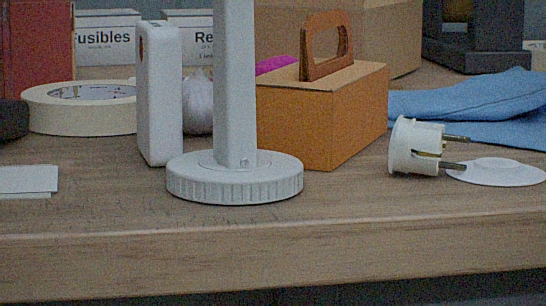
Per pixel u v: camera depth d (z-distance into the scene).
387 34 0.996
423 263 0.573
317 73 0.684
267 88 0.661
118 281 0.537
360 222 0.558
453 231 0.572
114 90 0.847
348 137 0.686
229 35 0.585
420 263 0.572
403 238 0.566
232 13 0.583
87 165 0.671
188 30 1.121
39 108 0.761
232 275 0.550
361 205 0.583
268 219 0.554
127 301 0.591
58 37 0.875
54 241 0.524
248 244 0.547
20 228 0.531
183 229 0.538
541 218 0.582
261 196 0.579
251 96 0.595
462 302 0.639
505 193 0.611
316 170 0.664
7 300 0.526
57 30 0.873
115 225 0.540
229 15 0.583
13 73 0.874
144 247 0.535
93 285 0.534
